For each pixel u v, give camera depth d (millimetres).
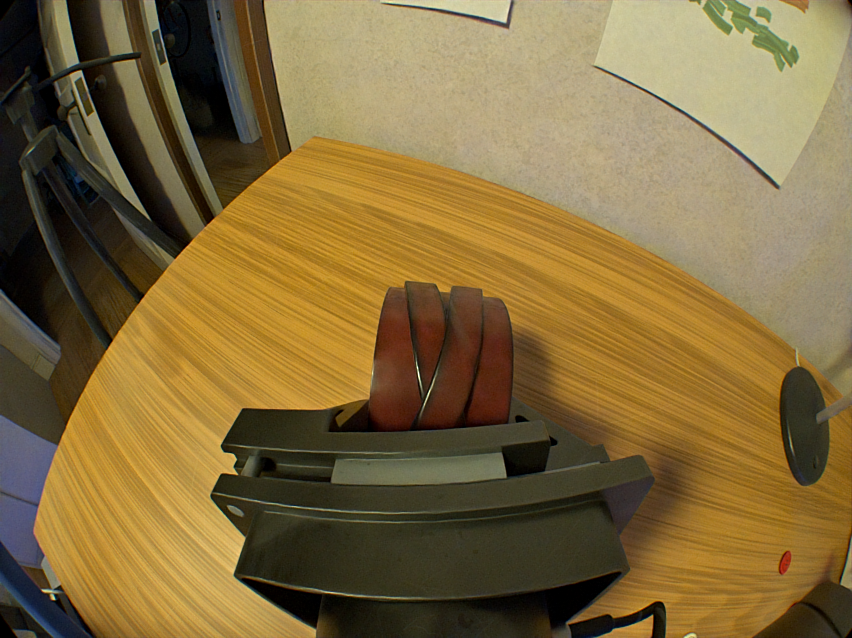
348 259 274
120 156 811
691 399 216
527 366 230
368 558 53
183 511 159
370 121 363
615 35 171
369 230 292
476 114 302
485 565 50
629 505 63
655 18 138
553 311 255
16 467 357
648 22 144
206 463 180
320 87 342
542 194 344
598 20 168
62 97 393
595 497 59
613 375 228
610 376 227
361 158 354
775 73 98
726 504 165
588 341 242
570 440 102
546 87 245
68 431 164
